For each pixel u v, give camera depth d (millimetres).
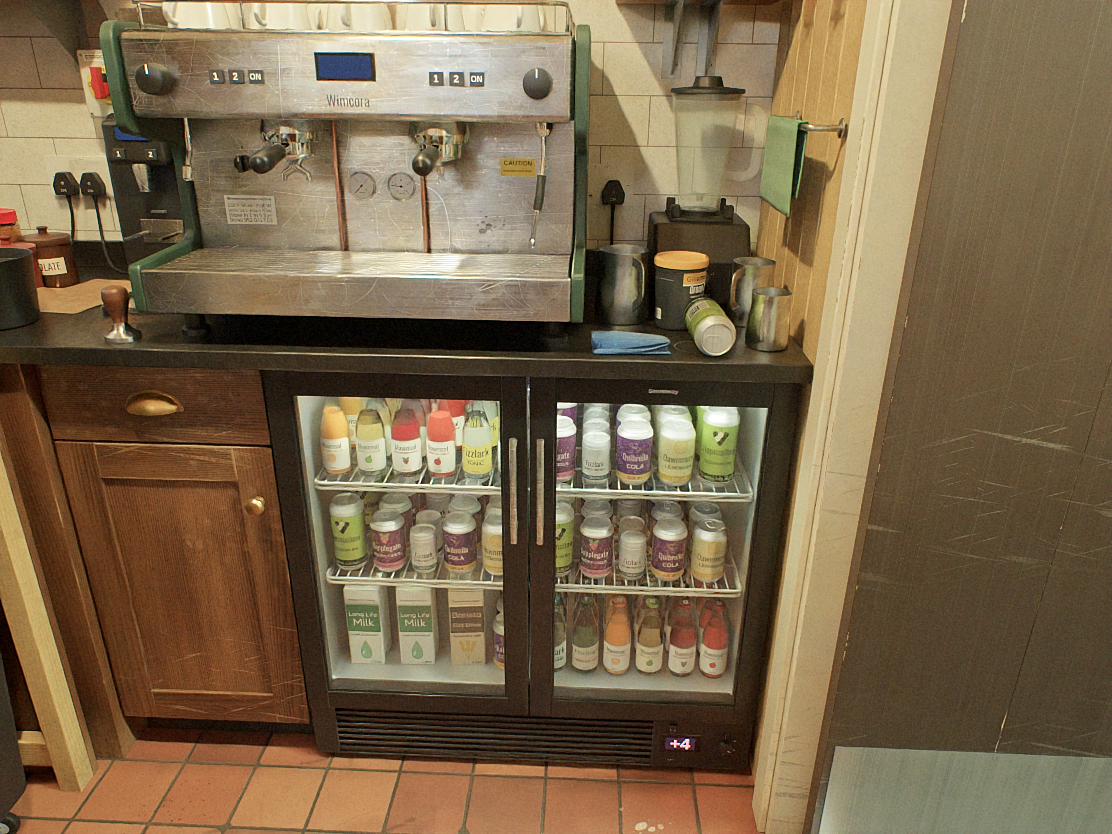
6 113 1757
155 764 1698
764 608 1503
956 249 1037
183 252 1412
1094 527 1183
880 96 1037
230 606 1584
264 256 1397
